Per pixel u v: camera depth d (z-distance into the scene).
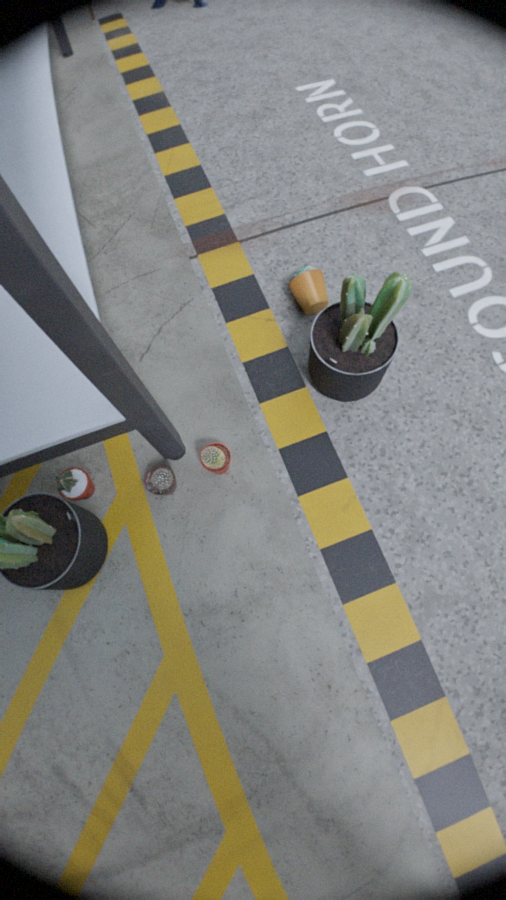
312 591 0.713
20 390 0.591
